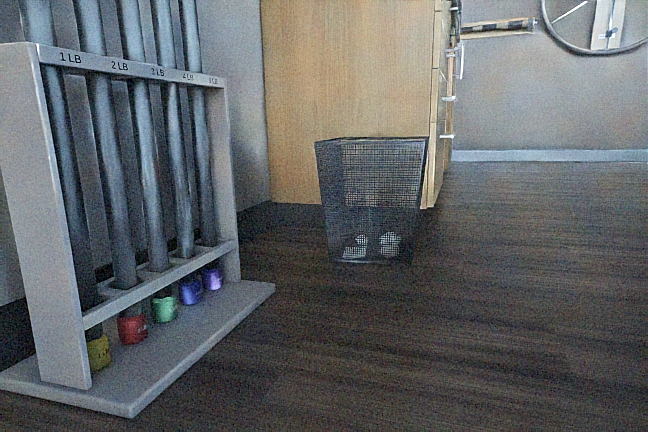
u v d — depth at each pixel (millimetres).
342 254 1144
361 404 543
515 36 3303
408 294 881
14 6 632
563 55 3232
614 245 1191
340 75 1292
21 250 536
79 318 537
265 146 1416
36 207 511
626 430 496
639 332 716
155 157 685
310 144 1372
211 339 682
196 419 524
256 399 558
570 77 3248
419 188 985
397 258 1055
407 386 578
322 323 762
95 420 529
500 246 1201
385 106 1269
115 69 571
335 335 718
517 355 650
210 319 744
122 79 667
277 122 1392
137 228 879
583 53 3190
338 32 1266
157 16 692
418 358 645
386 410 532
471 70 3451
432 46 1192
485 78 3431
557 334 711
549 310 799
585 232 1329
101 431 510
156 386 564
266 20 1329
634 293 871
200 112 798
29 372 602
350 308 821
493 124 3486
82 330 543
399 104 1254
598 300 840
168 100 722
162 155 939
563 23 3189
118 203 620
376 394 562
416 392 565
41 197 505
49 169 491
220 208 889
